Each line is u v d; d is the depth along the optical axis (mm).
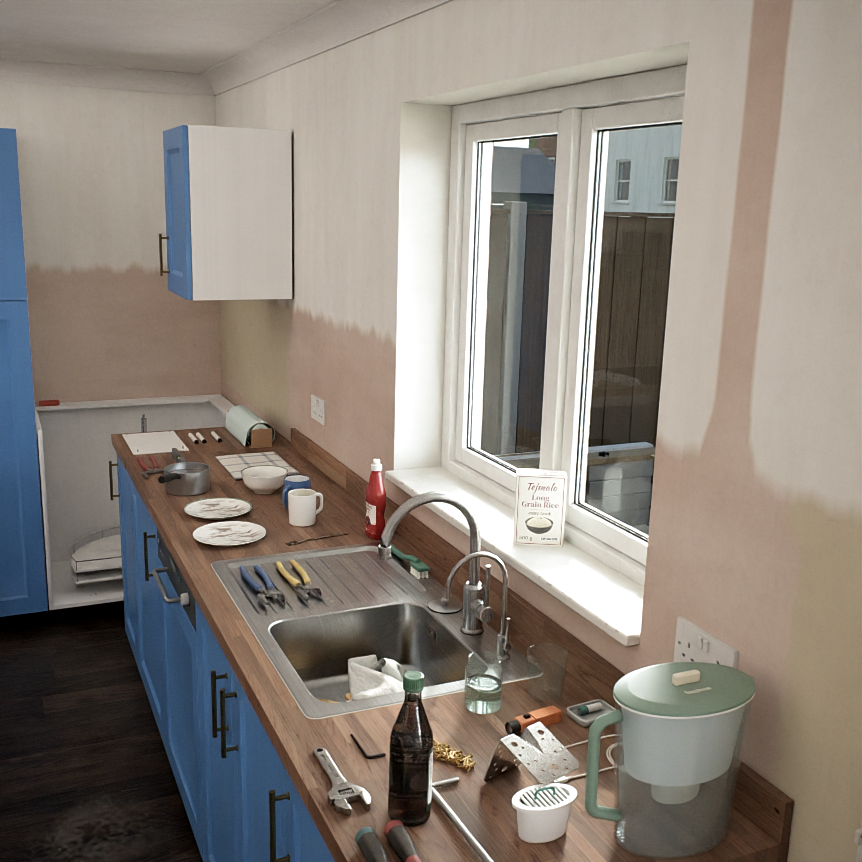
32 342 4549
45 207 4444
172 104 4563
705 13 1527
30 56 4089
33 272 4484
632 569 2068
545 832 1458
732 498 1549
